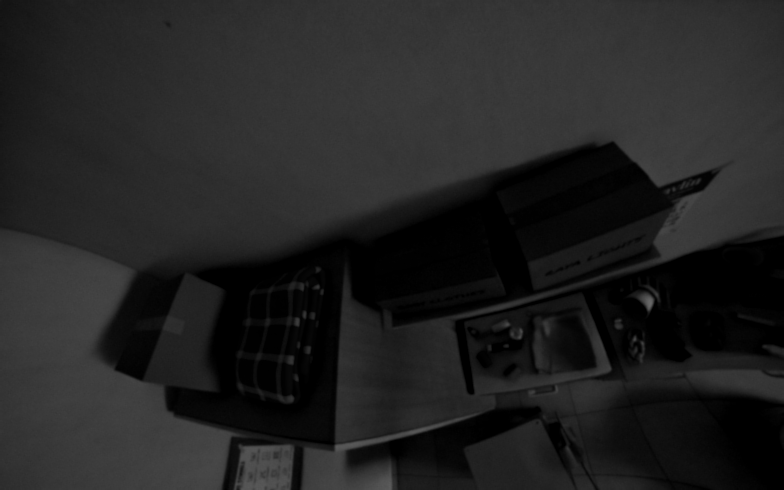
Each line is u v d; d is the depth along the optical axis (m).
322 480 1.374
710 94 0.423
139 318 0.817
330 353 0.610
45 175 0.516
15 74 0.356
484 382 1.322
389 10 0.332
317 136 0.506
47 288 0.704
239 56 0.364
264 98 0.430
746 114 0.463
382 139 0.521
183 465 0.844
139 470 0.745
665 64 0.379
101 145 0.460
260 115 0.457
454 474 1.783
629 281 1.199
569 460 0.944
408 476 1.933
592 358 1.084
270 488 1.086
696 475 1.186
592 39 0.354
